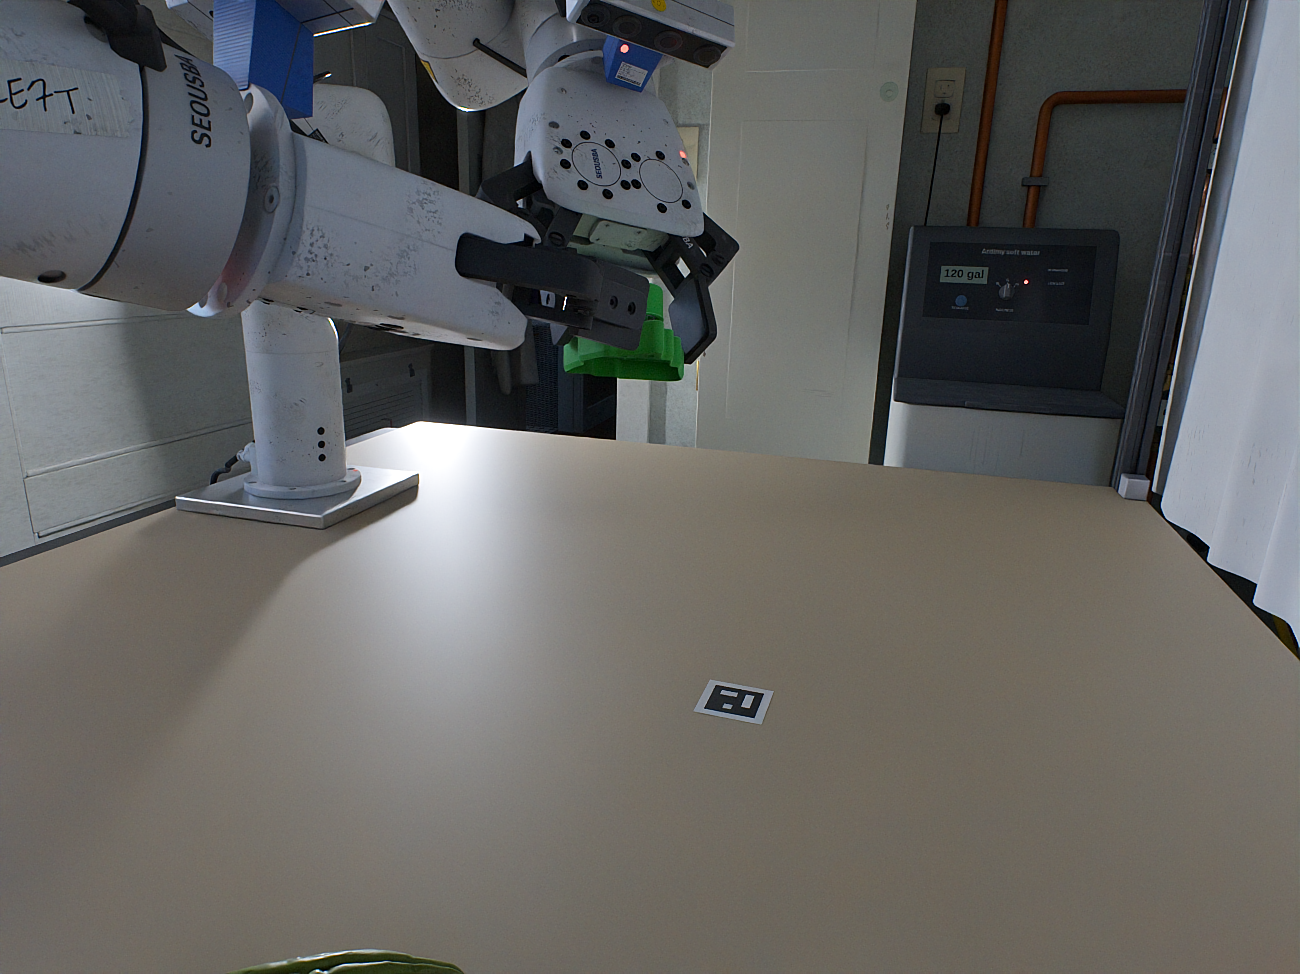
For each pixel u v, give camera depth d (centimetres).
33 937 36.3
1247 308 86.1
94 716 52.9
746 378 169.6
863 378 163.4
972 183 160.7
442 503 97.3
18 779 46.6
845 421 166.5
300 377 90.3
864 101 150.8
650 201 46.5
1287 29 83.1
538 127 45.6
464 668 60.1
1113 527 95.9
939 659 63.6
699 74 170.8
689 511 97.1
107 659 59.9
